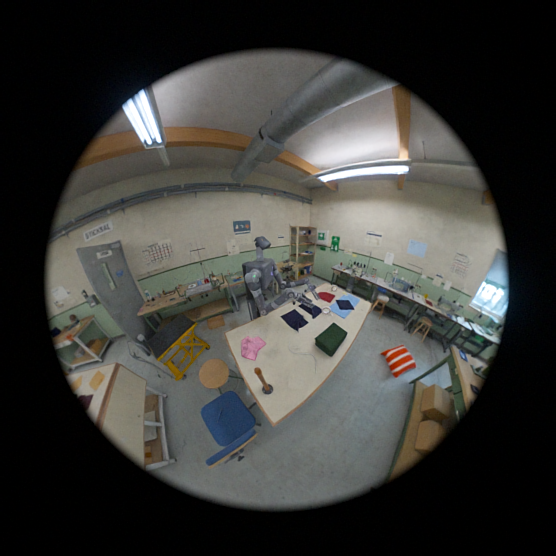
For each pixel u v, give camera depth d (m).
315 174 1.464
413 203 0.899
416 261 1.217
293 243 3.222
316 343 0.717
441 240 0.635
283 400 0.389
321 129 0.553
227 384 0.957
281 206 2.579
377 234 1.845
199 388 0.814
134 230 0.879
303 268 4.068
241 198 1.939
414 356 0.759
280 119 0.308
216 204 1.704
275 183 2.198
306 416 0.620
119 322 0.570
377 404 0.491
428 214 0.717
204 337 1.606
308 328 0.885
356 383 0.840
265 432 0.475
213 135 0.515
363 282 2.491
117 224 0.594
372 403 0.530
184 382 0.816
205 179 1.344
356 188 1.792
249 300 1.247
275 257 3.098
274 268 1.259
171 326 1.040
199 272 2.000
